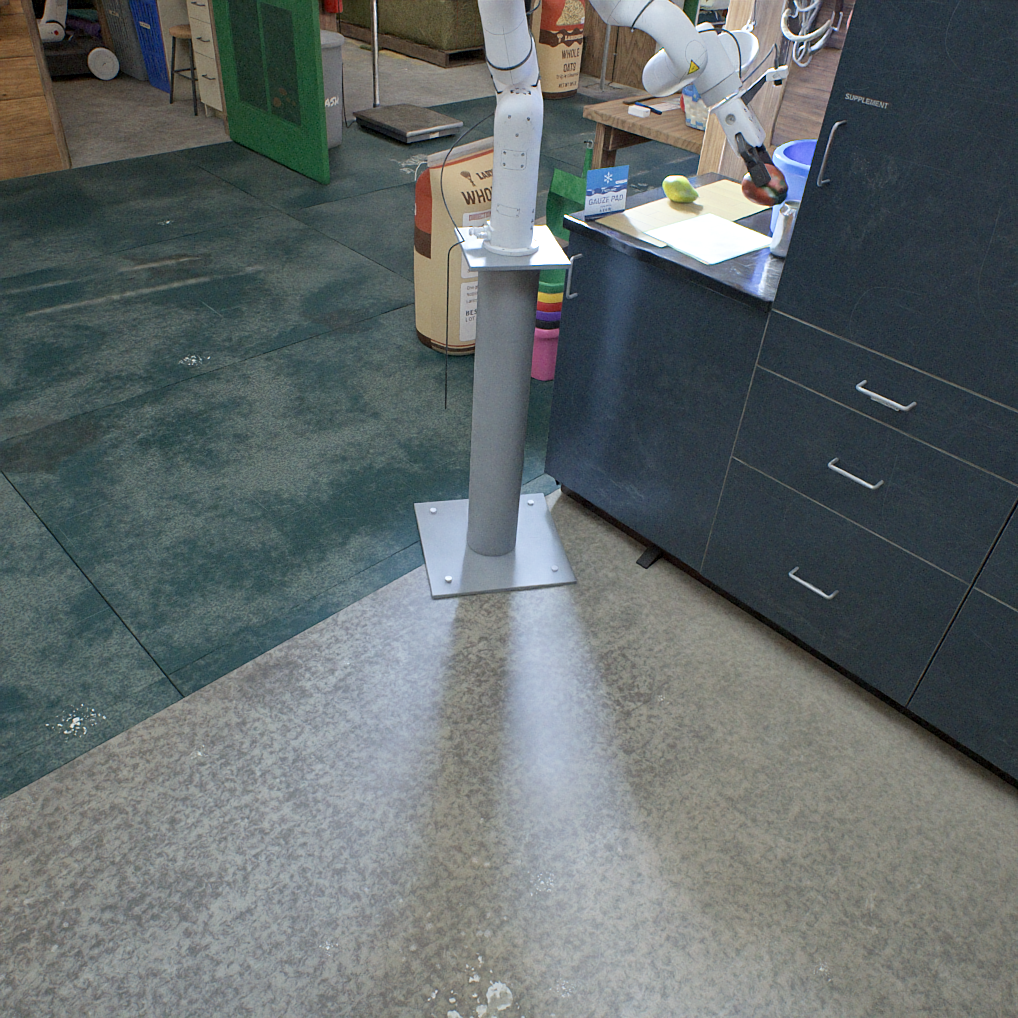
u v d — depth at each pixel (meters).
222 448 2.733
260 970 1.516
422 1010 1.480
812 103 2.142
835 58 2.061
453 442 2.832
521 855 1.712
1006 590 1.646
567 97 6.506
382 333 3.397
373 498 2.577
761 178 1.668
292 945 1.552
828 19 2.037
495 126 1.721
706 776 1.880
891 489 1.738
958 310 1.506
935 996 1.546
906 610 1.825
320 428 2.852
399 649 2.117
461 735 1.928
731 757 1.923
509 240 1.850
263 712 1.947
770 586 2.075
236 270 3.778
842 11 2.007
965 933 1.639
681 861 1.722
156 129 5.313
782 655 2.173
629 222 2.053
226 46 4.827
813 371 1.760
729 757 1.923
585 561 2.409
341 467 2.689
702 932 1.612
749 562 2.093
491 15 1.597
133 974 1.499
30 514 2.433
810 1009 1.517
